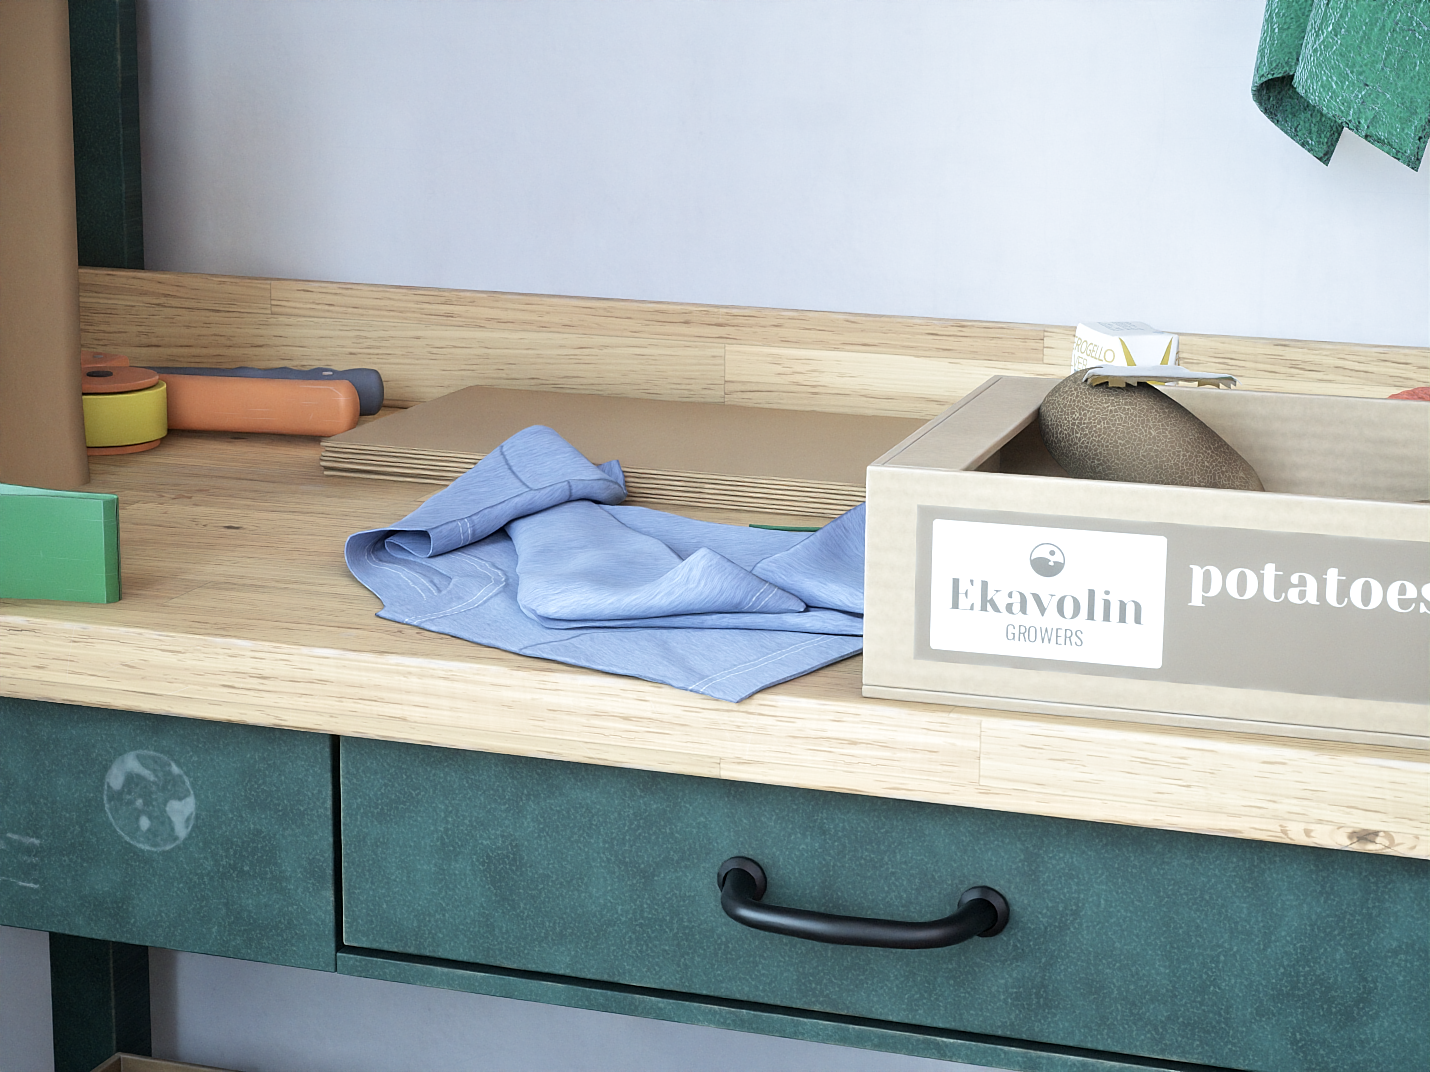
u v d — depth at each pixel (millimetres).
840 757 1142
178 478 1536
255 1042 1924
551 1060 1854
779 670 1173
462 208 1758
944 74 1645
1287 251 1602
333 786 1269
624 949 1235
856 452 1527
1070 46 1619
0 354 1452
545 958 1248
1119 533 1101
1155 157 1616
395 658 1199
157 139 1816
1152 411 1219
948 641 1129
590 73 1714
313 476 1544
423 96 1752
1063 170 1634
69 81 1478
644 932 1230
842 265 1687
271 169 1794
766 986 1217
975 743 1122
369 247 1783
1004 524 1113
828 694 1149
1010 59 1631
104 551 1273
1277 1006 1146
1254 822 1092
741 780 1159
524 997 1258
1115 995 1167
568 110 1723
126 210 1788
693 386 1672
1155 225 1623
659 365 1677
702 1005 1230
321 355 1746
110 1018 1853
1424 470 1277
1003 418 1225
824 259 1690
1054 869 1165
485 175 1749
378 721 1206
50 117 1468
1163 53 1603
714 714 1156
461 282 1768
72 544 1276
